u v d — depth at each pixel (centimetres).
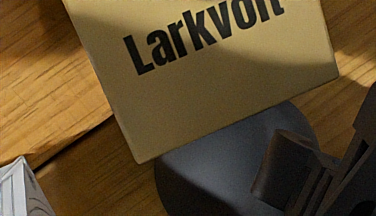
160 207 35.7
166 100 20.3
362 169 16.5
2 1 29.7
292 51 20.5
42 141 32.8
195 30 19.6
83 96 32.3
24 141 32.6
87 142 33.3
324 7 33.1
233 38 19.9
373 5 33.6
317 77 21.0
